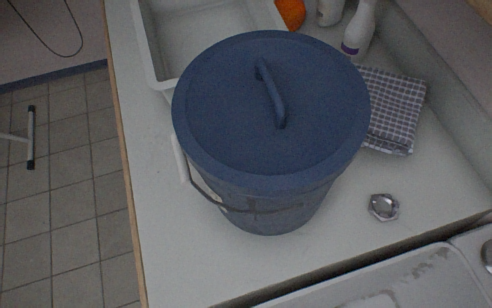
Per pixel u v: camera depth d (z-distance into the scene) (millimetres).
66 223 1550
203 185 631
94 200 1603
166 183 636
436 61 644
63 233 1527
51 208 1589
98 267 1447
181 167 462
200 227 591
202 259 564
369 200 605
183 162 466
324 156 383
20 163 1716
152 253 572
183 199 618
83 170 1683
